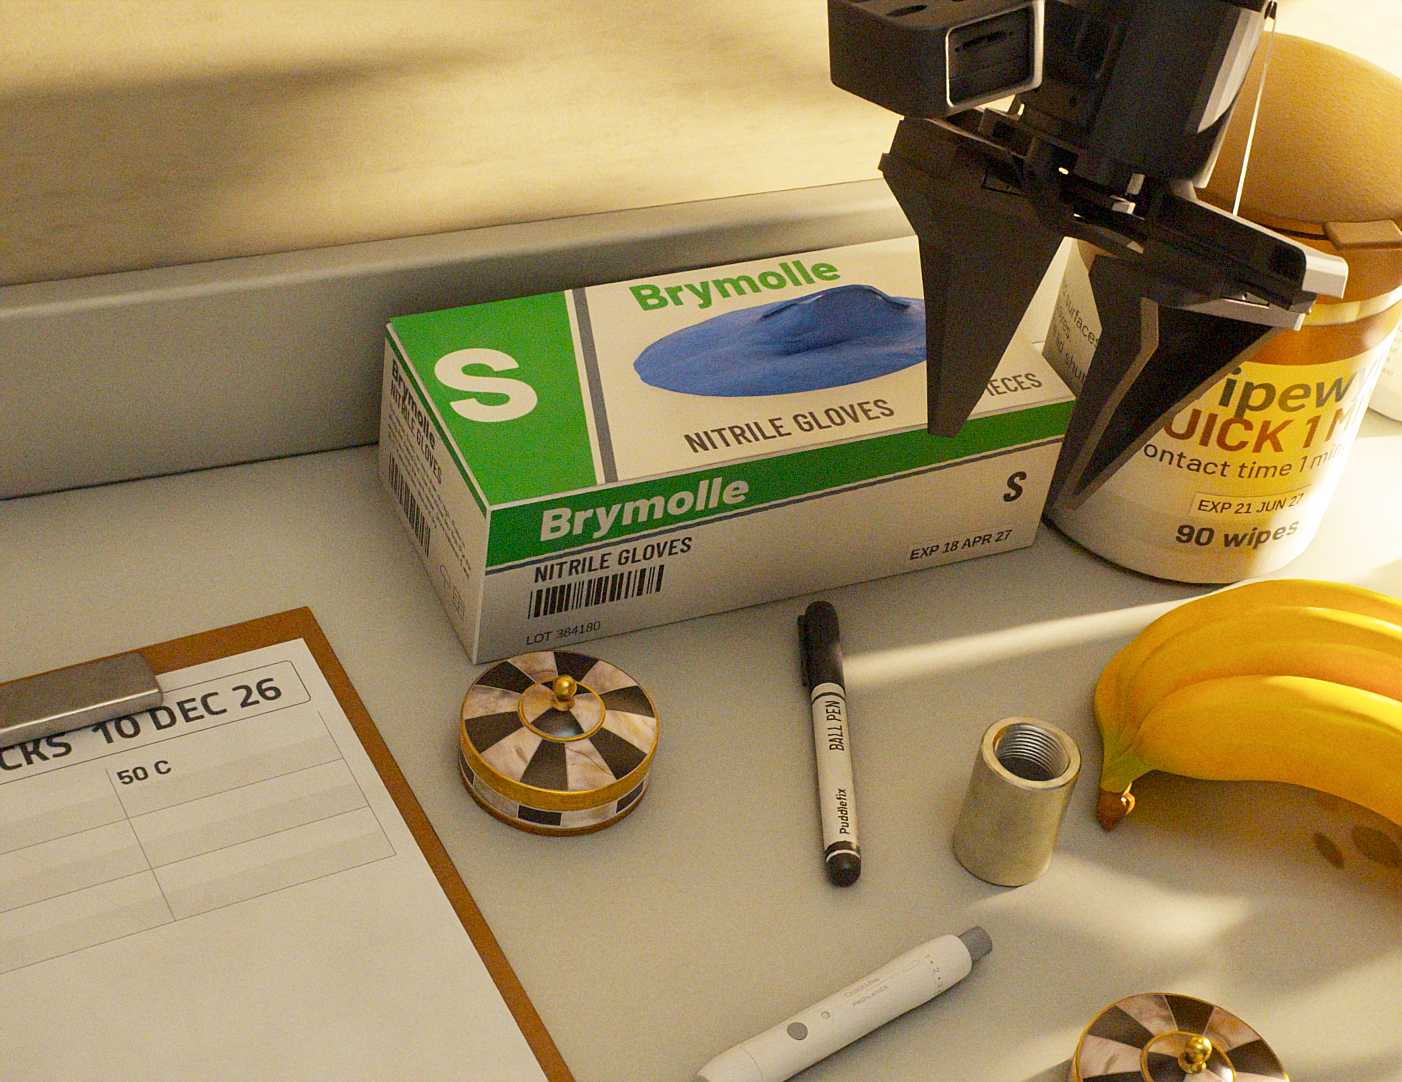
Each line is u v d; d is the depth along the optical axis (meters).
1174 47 0.693
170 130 0.904
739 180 1.019
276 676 0.909
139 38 0.874
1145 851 0.905
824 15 0.979
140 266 0.939
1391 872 0.913
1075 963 0.863
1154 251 0.696
